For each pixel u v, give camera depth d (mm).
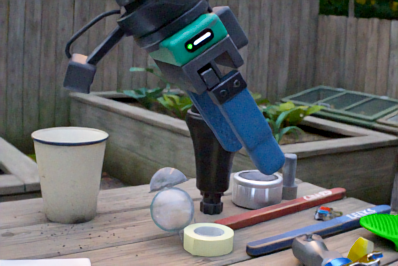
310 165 2806
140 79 4968
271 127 3864
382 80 5439
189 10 329
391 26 5267
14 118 4355
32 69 4364
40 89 4441
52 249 589
